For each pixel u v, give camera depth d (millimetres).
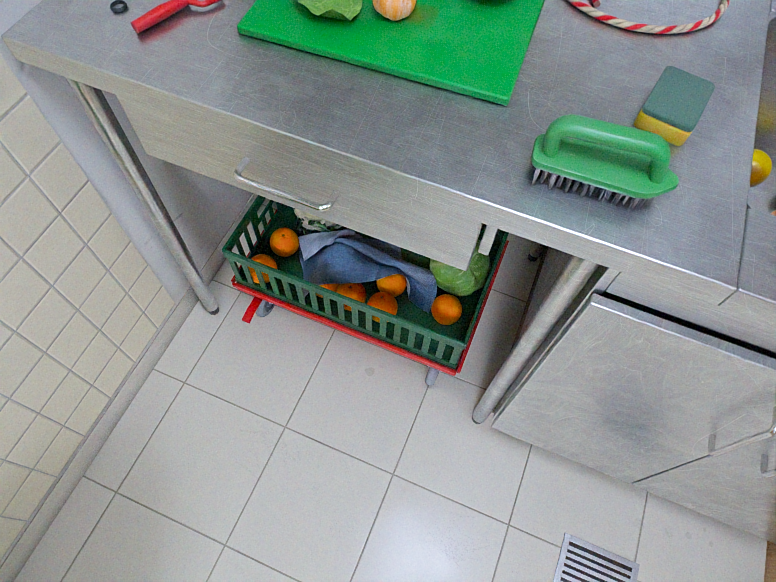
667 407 863
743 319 651
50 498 1220
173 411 1393
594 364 841
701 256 588
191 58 709
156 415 1386
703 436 897
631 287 684
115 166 1042
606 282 696
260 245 1434
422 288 1387
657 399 854
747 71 733
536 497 1322
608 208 615
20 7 753
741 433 838
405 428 1391
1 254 864
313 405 1412
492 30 734
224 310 1532
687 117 642
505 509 1307
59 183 923
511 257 1645
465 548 1264
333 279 1317
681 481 1101
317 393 1427
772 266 585
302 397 1421
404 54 705
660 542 1283
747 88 717
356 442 1371
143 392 1413
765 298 567
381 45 712
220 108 669
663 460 1048
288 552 1248
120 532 1256
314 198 769
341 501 1304
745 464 922
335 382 1443
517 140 659
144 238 1210
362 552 1253
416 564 1245
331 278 1318
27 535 1189
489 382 1456
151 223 1214
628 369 812
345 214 772
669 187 587
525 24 742
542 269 1476
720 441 888
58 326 1045
